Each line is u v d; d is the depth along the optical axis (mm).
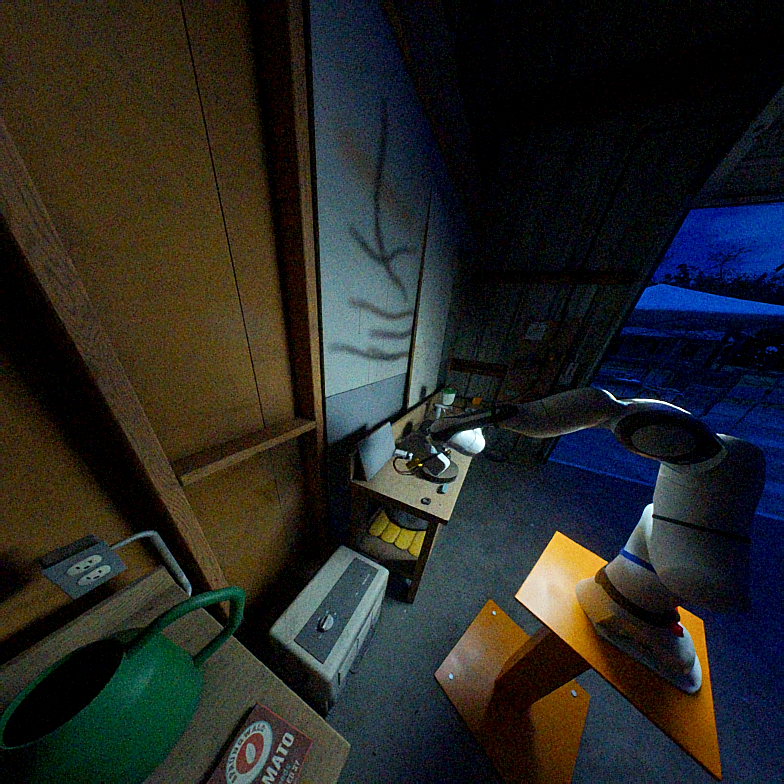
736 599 337
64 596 460
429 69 721
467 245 1693
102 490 460
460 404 2049
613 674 460
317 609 743
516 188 1928
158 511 541
